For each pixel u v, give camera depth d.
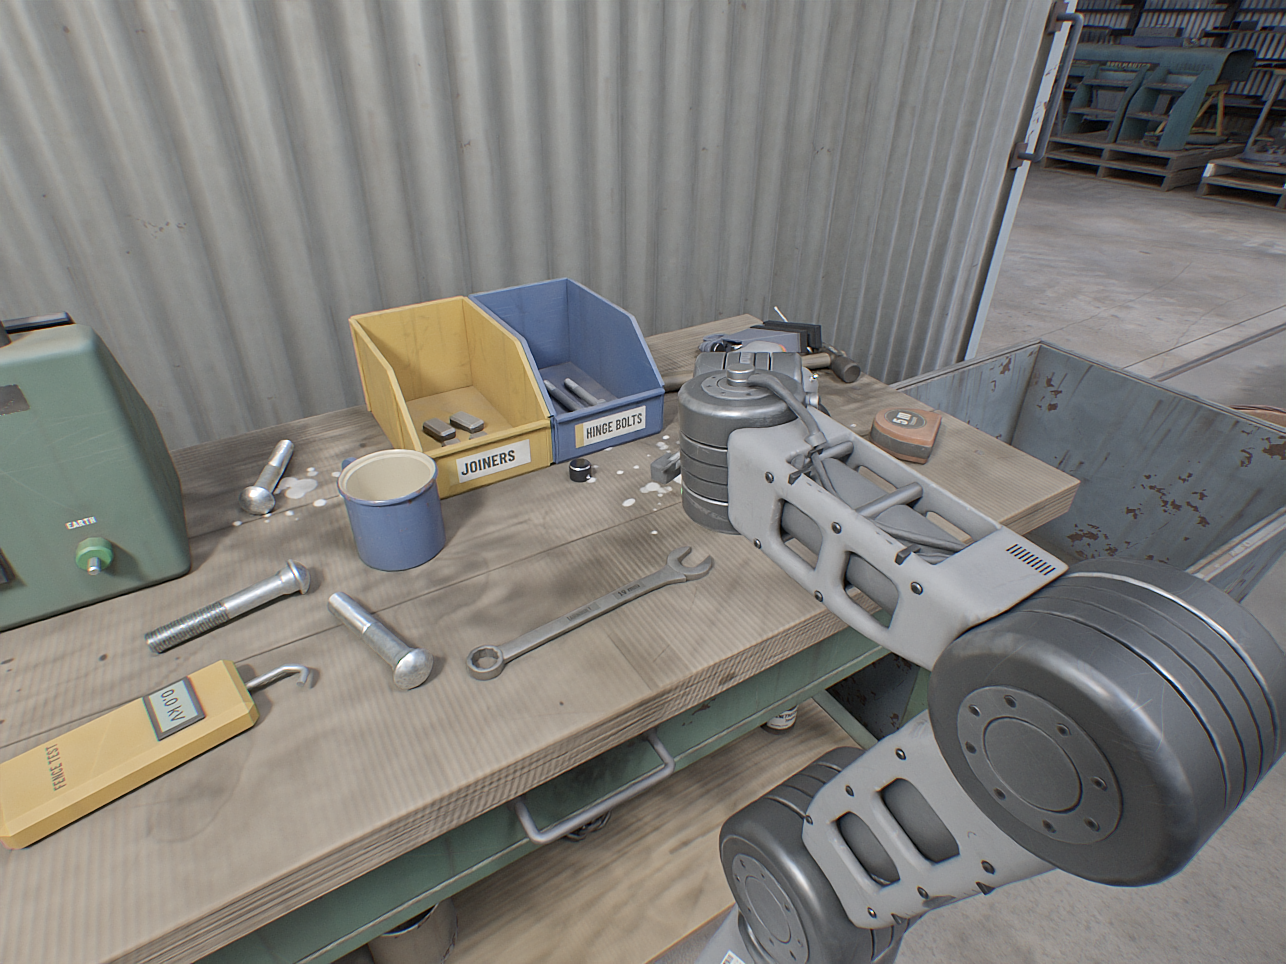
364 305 1.147
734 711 0.718
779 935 0.445
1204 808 0.220
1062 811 0.251
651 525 0.734
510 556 0.694
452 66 1.058
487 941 0.930
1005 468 0.827
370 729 0.526
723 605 0.637
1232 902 1.241
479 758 0.507
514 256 1.252
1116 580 0.274
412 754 0.509
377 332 0.886
